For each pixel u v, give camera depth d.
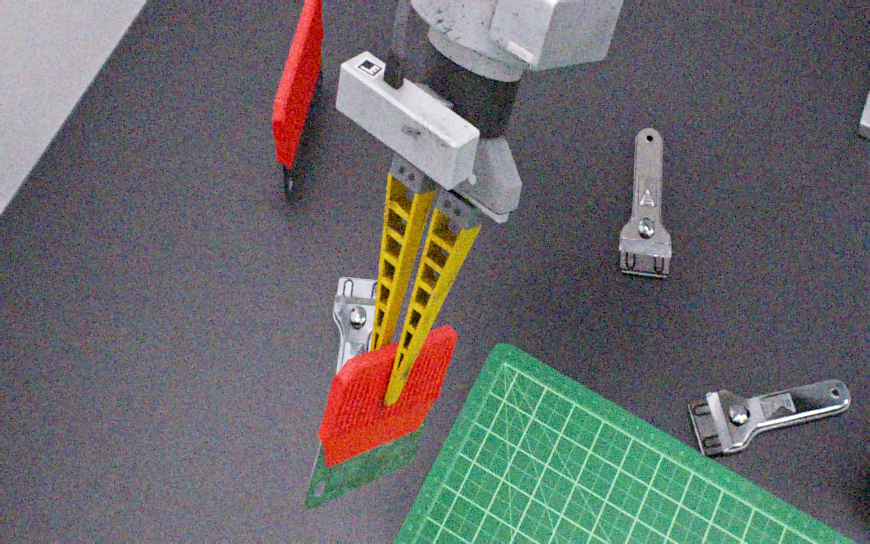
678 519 1.025
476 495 1.036
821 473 1.047
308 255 1.151
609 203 1.178
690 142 1.211
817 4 1.295
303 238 1.160
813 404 1.069
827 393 1.074
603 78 1.249
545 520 1.025
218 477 1.047
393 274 0.916
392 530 1.024
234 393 1.084
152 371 1.094
